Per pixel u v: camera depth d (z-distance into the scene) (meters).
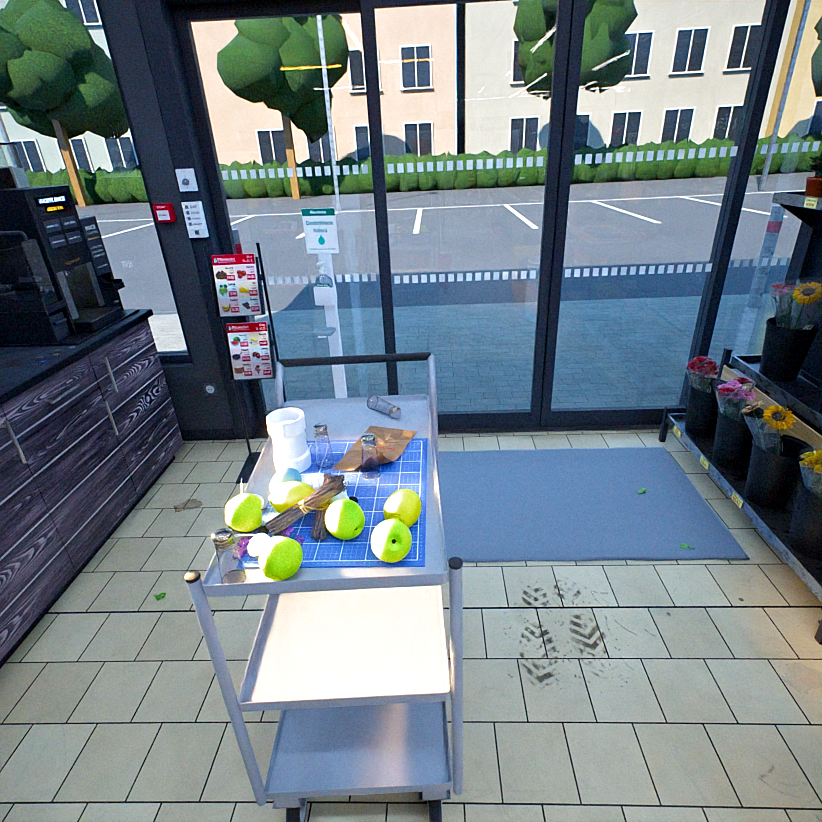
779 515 2.155
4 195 2.047
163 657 1.855
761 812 1.361
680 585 2.049
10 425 1.825
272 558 0.921
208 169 2.670
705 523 2.356
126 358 2.507
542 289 2.819
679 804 1.383
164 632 1.952
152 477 2.706
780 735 1.530
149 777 1.500
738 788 1.412
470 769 1.479
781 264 2.823
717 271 2.752
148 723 1.642
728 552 2.187
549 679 1.714
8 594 1.801
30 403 1.915
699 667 1.732
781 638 1.819
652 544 2.249
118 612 2.049
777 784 1.418
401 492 1.064
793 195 2.293
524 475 2.761
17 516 1.845
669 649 1.796
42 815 1.428
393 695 1.081
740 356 2.748
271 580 0.962
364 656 1.188
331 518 1.014
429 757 1.302
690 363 2.679
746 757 1.480
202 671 1.797
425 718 1.391
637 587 2.048
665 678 1.702
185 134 2.494
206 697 1.710
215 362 3.025
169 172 2.571
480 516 2.471
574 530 2.354
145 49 2.345
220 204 2.744
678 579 2.077
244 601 2.069
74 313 2.294
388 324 2.933
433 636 1.229
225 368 3.041
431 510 1.127
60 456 2.058
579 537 2.310
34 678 1.805
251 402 3.224
